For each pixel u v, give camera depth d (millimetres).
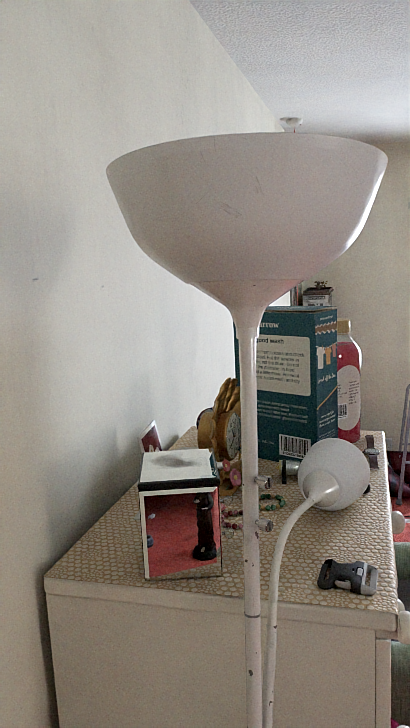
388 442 4460
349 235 623
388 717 782
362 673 778
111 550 940
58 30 963
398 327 4325
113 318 1169
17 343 850
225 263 603
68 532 993
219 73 1998
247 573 711
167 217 584
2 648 815
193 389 1699
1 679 812
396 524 1288
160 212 586
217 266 610
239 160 536
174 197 569
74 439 1014
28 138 878
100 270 1113
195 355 1719
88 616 871
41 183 913
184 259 617
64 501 980
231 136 529
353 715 792
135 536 983
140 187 590
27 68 876
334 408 1265
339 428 1366
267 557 895
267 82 2500
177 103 1560
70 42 1002
